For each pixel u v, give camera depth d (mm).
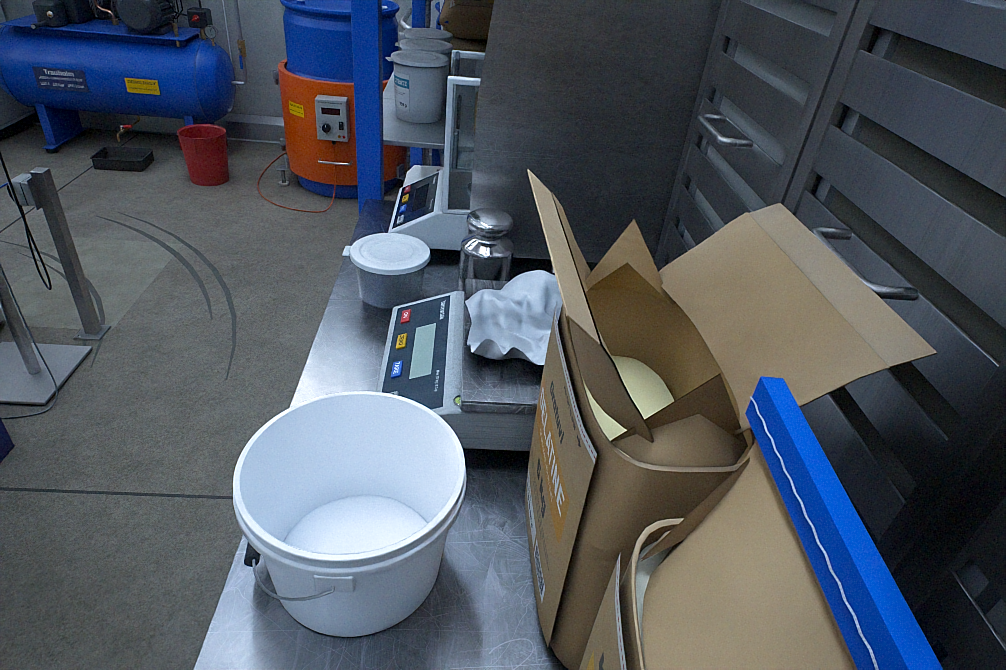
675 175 1013
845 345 397
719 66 856
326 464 642
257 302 2571
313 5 3184
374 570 476
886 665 204
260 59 3853
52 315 2376
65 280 2576
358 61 1197
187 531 1665
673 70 921
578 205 1038
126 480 1782
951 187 471
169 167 3612
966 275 422
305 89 3118
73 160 3571
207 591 1533
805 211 622
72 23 3395
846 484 534
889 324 393
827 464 265
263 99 3987
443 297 902
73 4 3334
